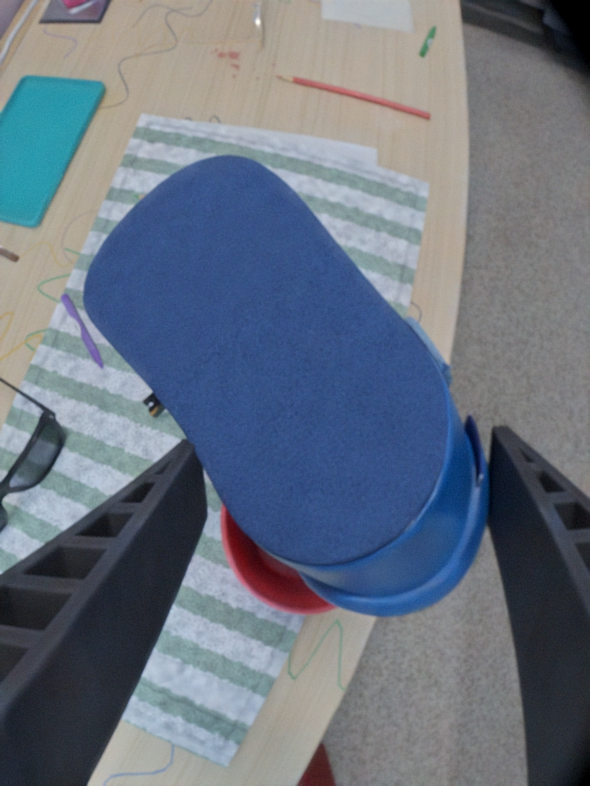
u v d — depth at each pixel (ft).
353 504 0.289
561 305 2.599
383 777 2.512
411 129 1.411
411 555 0.282
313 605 1.028
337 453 0.309
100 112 1.878
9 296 1.843
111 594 0.267
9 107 2.020
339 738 2.705
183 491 0.369
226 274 0.430
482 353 2.829
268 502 0.334
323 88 1.548
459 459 0.277
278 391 0.359
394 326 0.304
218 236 0.451
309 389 0.340
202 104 1.727
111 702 0.267
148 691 1.393
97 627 0.253
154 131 1.761
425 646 2.631
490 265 2.880
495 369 2.772
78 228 1.802
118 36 1.935
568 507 0.196
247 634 1.330
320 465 0.315
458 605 2.599
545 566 0.184
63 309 1.742
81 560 0.301
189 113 1.739
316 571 0.309
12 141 1.979
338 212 1.460
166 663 1.394
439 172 1.353
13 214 1.897
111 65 1.912
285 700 1.257
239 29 1.735
